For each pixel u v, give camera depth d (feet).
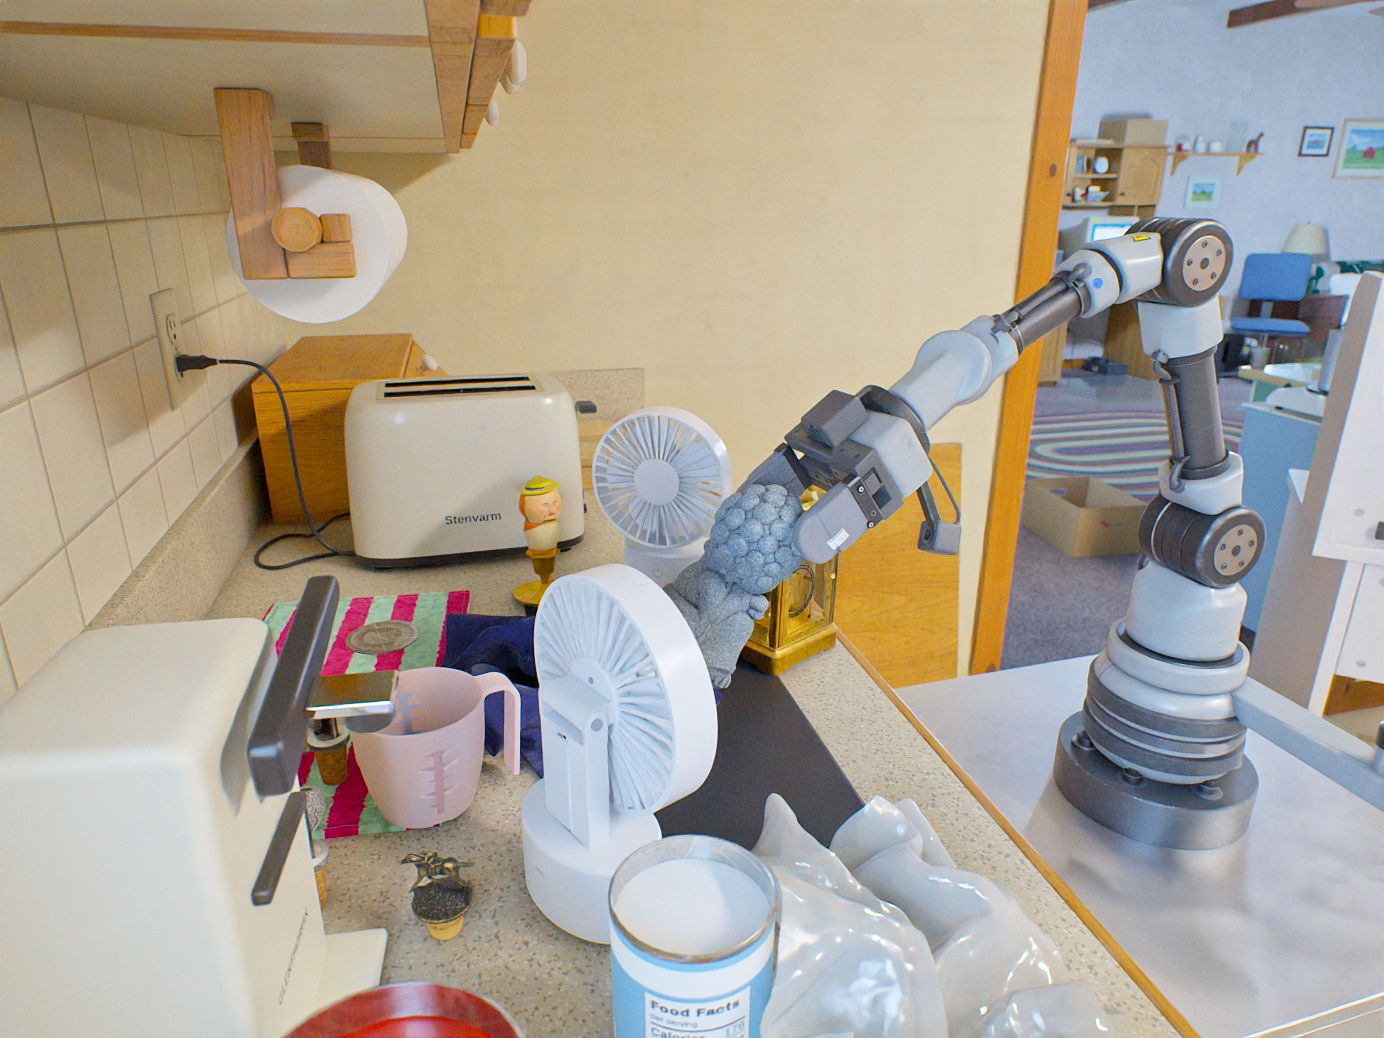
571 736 1.624
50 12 1.068
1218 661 2.668
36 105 2.155
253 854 1.253
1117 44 20.870
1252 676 6.808
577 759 1.619
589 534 3.692
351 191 1.995
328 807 2.029
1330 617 5.220
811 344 5.670
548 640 1.849
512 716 2.085
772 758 2.214
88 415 2.304
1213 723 2.625
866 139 5.329
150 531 2.671
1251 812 2.773
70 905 1.103
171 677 1.214
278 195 1.914
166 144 3.124
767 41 5.021
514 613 2.998
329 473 3.774
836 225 5.457
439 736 1.862
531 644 2.406
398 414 3.149
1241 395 20.298
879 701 2.475
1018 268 5.818
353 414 3.160
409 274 4.982
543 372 5.293
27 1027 1.151
